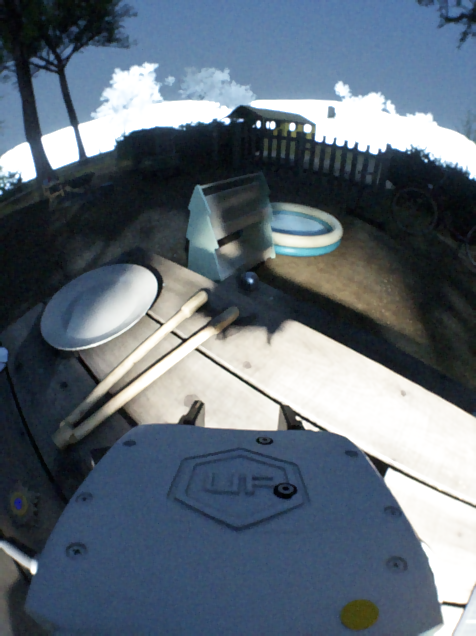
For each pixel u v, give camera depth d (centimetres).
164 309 44.0
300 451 8.5
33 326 39.9
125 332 39.7
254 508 5.4
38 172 455.4
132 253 59.4
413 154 318.0
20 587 7.8
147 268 53.9
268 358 36.9
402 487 22.5
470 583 9.4
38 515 16.9
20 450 22.4
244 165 476.1
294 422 14.1
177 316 40.1
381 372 35.1
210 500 5.7
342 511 5.1
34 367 32.9
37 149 406.0
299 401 31.9
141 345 35.5
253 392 32.8
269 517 5.0
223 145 540.7
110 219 283.3
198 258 161.6
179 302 45.4
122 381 32.9
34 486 19.5
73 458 23.8
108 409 27.9
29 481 19.7
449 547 14.9
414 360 74.8
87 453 24.7
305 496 5.9
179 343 38.4
